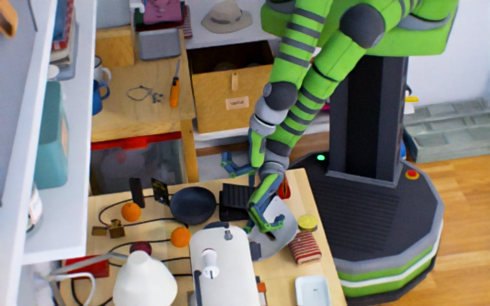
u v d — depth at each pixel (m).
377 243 2.476
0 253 0.588
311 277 1.737
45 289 1.684
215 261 1.487
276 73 1.690
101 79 2.212
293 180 2.028
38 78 0.788
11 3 0.749
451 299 2.605
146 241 1.872
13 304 0.563
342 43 1.689
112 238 1.892
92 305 1.726
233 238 1.580
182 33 2.454
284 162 1.829
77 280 1.790
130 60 2.306
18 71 0.744
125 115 2.107
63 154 1.140
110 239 1.892
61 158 1.116
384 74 2.421
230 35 2.590
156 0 2.695
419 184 2.694
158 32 2.453
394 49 2.028
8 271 0.572
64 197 1.121
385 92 2.462
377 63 2.405
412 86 3.323
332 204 2.639
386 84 2.442
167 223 1.926
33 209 1.035
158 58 2.326
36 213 1.044
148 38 2.433
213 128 2.836
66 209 1.099
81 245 1.039
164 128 2.127
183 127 2.126
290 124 1.795
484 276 2.677
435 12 1.970
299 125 1.795
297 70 1.681
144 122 2.093
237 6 2.630
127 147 2.195
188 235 1.832
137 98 2.171
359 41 1.681
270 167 1.803
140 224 1.929
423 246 2.470
